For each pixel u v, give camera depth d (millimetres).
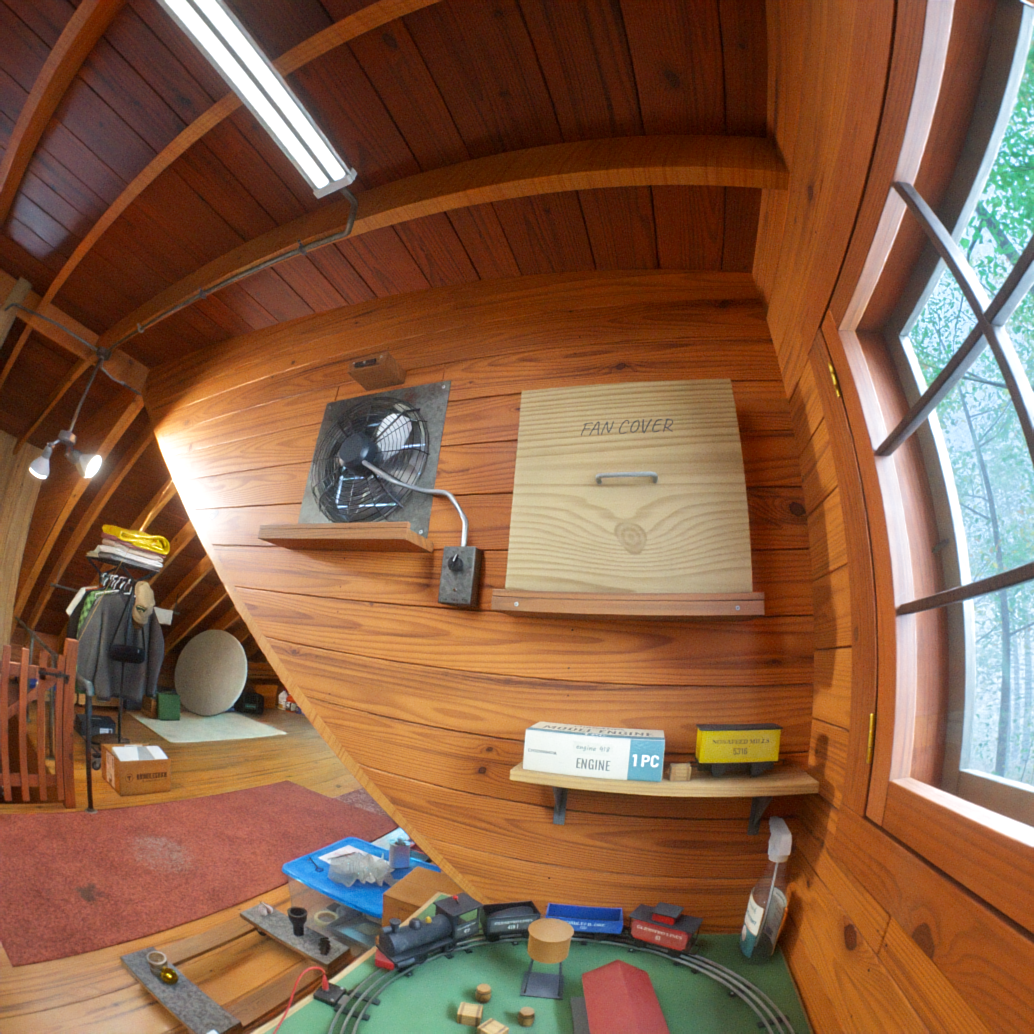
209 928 969
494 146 795
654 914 575
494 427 1091
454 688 927
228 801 2200
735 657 769
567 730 740
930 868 212
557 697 855
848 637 567
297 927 1035
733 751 633
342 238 958
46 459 1359
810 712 685
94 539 2760
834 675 606
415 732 923
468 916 688
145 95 510
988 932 97
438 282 1314
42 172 598
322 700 1023
